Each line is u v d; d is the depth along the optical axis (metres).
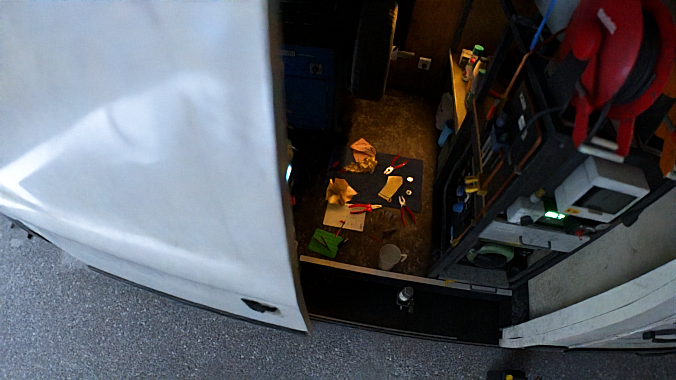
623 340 1.057
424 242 1.813
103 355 1.845
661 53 0.449
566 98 0.674
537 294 1.551
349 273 1.776
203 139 0.389
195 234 0.640
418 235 1.836
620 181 0.668
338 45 1.560
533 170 0.816
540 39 1.563
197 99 0.341
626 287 0.845
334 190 1.950
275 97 0.347
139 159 0.471
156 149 0.444
